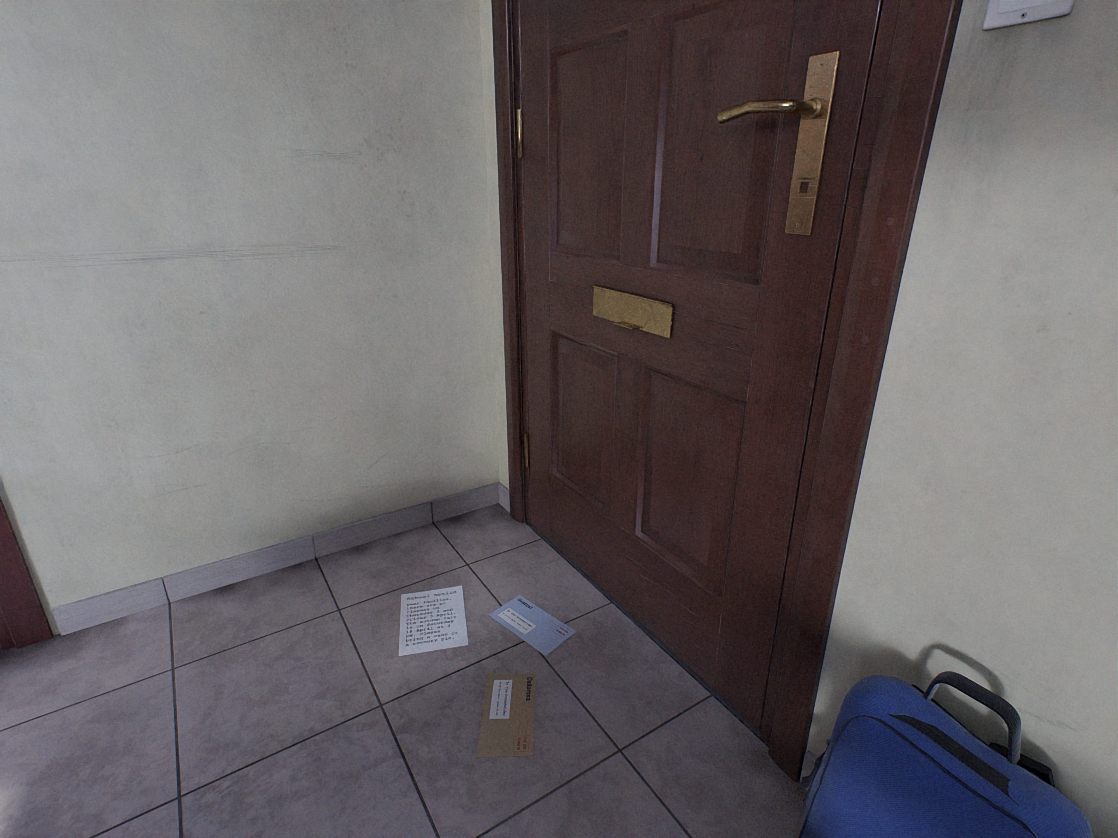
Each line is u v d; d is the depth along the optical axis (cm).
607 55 111.3
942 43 64.1
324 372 150.3
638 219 111.7
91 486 131.5
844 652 91.5
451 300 162.5
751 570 105.0
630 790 102.1
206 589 150.2
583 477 147.5
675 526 121.0
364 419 159.6
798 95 80.6
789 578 98.1
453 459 178.3
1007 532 69.4
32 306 117.3
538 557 163.7
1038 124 60.0
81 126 113.3
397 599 147.4
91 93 112.7
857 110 74.5
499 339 169.9
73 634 136.9
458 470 180.4
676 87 98.6
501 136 143.7
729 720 115.1
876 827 71.3
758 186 89.4
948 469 73.3
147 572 142.8
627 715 116.0
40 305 117.9
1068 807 60.2
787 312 88.4
